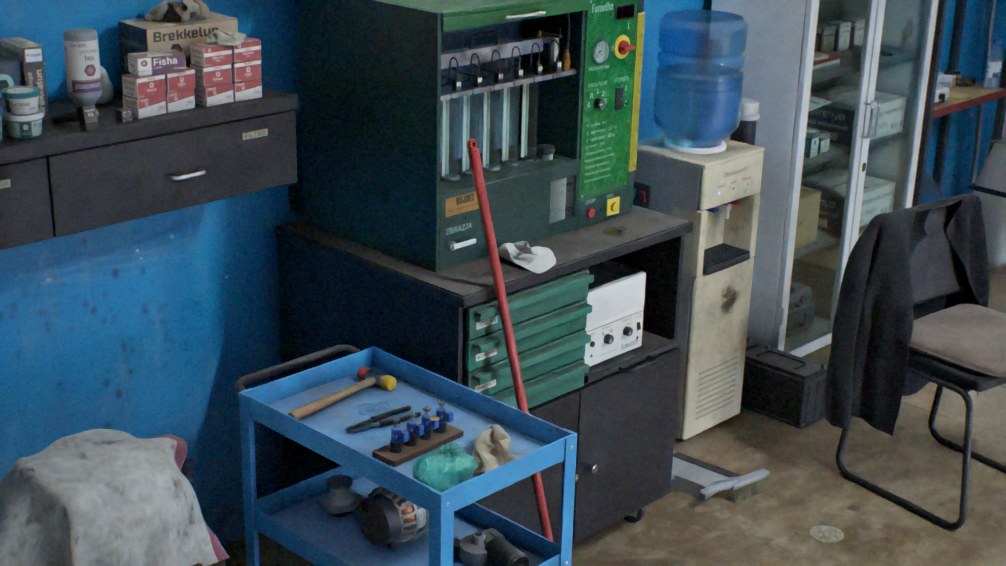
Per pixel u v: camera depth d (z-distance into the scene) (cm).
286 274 380.3
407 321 349.9
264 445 406.7
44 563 284.8
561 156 377.3
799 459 465.0
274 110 337.5
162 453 303.7
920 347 421.8
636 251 404.8
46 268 341.8
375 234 360.0
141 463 298.5
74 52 309.3
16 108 296.5
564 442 308.9
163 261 365.3
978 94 609.2
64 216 305.1
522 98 369.1
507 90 364.0
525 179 361.8
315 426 322.3
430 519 287.9
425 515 325.0
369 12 341.5
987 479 455.4
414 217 348.0
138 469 296.3
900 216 426.1
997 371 405.1
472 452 310.4
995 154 570.2
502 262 355.6
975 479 455.2
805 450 471.2
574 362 370.5
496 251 335.0
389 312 353.9
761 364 491.8
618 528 420.8
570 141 374.6
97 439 306.2
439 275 345.7
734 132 466.2
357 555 326.0
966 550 414.1
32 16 322.4
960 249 443.8
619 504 402.2
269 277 391.6
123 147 311.0
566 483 312.7
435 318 342.3
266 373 337.4
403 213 350.5
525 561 317.7
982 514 434.1
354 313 363.8
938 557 410.0
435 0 341.5
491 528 327.9
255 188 339.6
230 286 382.9
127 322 362.4
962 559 409.3
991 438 483.0
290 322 384.3
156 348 371.0
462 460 296.8
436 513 286.1
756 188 461.1
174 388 378.5
